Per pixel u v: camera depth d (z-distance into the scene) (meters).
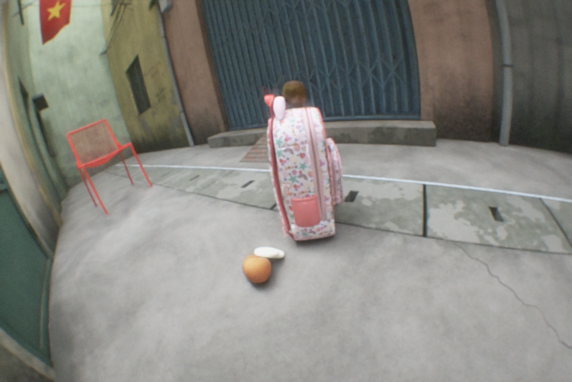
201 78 2.445
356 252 0.581
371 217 0.715
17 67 0.981
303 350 0.352
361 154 1.316
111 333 0.394
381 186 0.896
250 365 0.334
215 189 1.254
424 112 1.337
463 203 0.637
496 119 1.017
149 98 3.346
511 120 0.933
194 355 0.359
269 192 1.065
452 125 1.245
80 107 3.589
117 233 0.966
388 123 1.430
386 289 0.441
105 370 0.282
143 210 1.193
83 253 0.816
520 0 0.413
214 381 0.301
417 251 0.516
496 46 0.757
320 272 0.544
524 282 0.276
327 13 1.383
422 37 1.050
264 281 0.552
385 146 1.382
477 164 0.870
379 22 1.251
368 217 0.719
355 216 0.742
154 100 3.266
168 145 3.705
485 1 0.615
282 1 1.479
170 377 0.301
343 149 1.477
